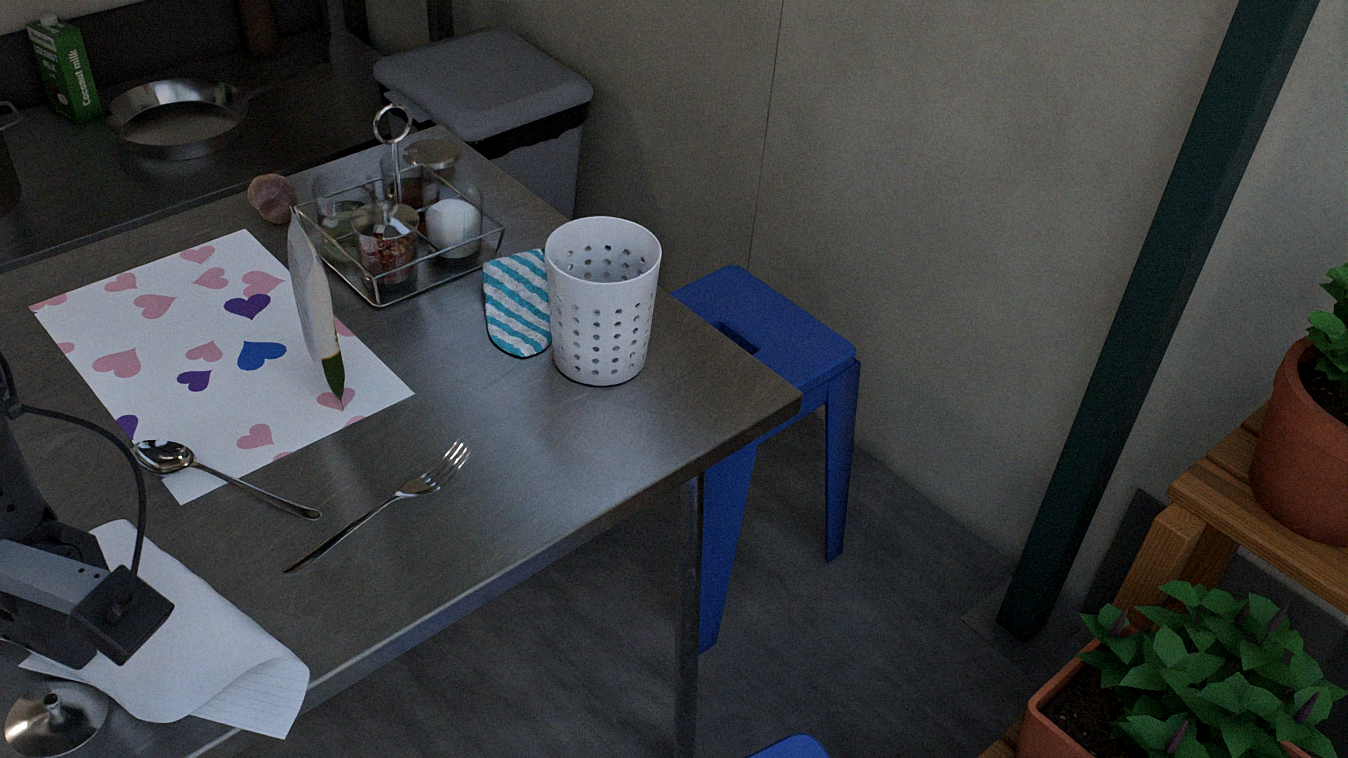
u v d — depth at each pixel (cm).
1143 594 129.7
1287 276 148.0
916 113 181.4
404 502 107.9
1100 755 120.6
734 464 166.3
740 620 192.6
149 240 134.2
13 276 127.9
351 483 109.2
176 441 111.4
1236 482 126.0
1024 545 201.9
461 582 101.6
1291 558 118.5
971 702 184.0
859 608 196.0
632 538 203.8
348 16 297.6
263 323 124.8
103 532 101.3
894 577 201.4
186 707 90.1
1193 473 126.6
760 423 119.8
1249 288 152.4
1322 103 136.5
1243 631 123.2
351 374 119.9
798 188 207.8
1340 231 140.8
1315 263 144.6
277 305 127.1
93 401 114.7
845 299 210.4
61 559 74.8
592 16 231.8
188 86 260.1
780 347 173.7
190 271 130.4
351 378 119.4
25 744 87.1
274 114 260.3
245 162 245.5
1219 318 157.3
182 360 119.7
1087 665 129.9
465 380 120.6
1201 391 163.8
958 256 186.8
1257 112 130.7
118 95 261.8
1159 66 149.3
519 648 185.7
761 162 212.5
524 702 178.6
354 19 299.2
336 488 108.6
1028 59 163.0
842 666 187.3
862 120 190.2
